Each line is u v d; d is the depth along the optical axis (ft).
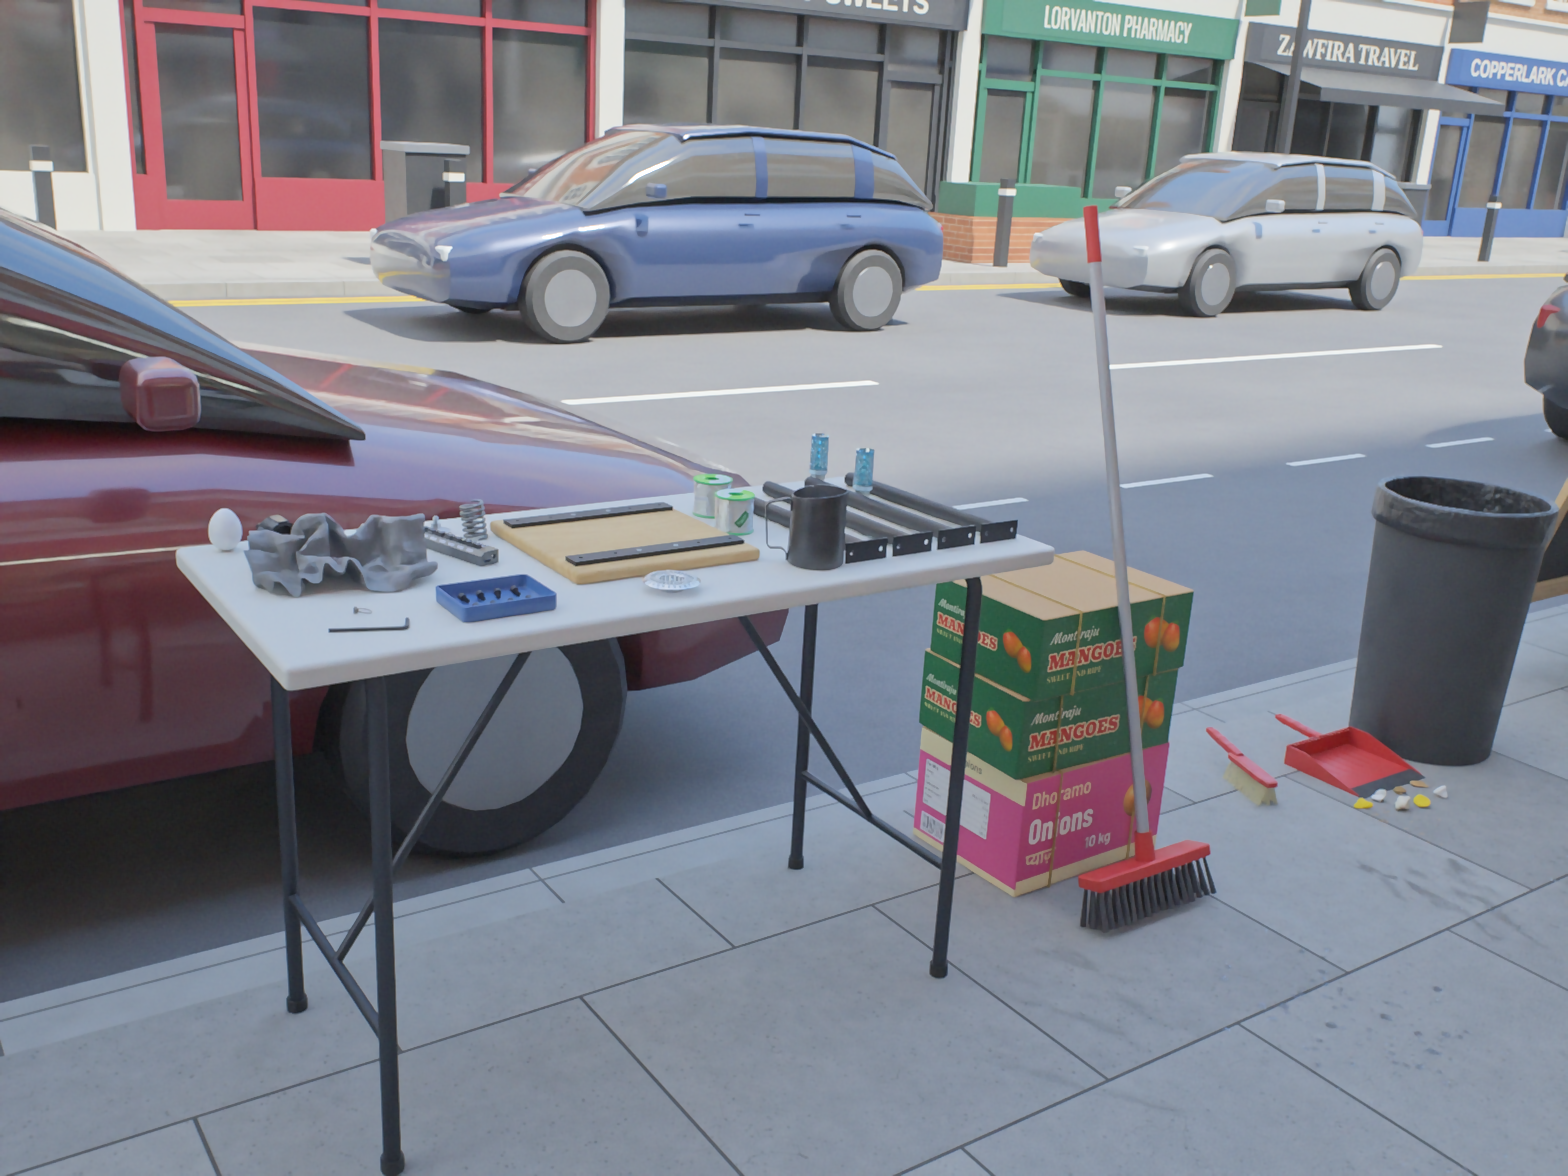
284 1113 6.752
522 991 7.789
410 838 6.810
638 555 6.716
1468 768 11.325
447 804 9.519
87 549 7.923
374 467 9.086
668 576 6.533
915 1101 7.076
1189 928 8.781
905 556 7.194
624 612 6.157
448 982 7.833
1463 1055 7.678
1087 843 9.297
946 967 8.117
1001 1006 7.888
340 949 6.774
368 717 5.757
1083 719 8.966
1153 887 8.815
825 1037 7.536
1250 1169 6.730
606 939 8.324
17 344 7.908
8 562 7.710
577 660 9.773
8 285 7.871
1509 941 8.831
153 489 8.118
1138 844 8.847
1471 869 9.707
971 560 7.200
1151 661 9.129
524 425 10.765
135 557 8.057
